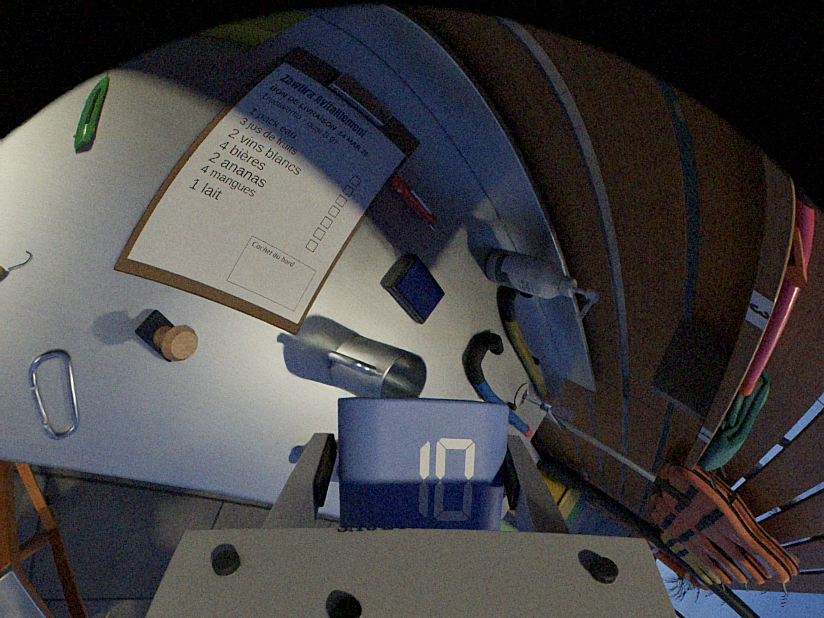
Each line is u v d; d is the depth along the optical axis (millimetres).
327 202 294
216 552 85
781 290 135
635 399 871
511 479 129
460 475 133
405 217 366
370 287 419
